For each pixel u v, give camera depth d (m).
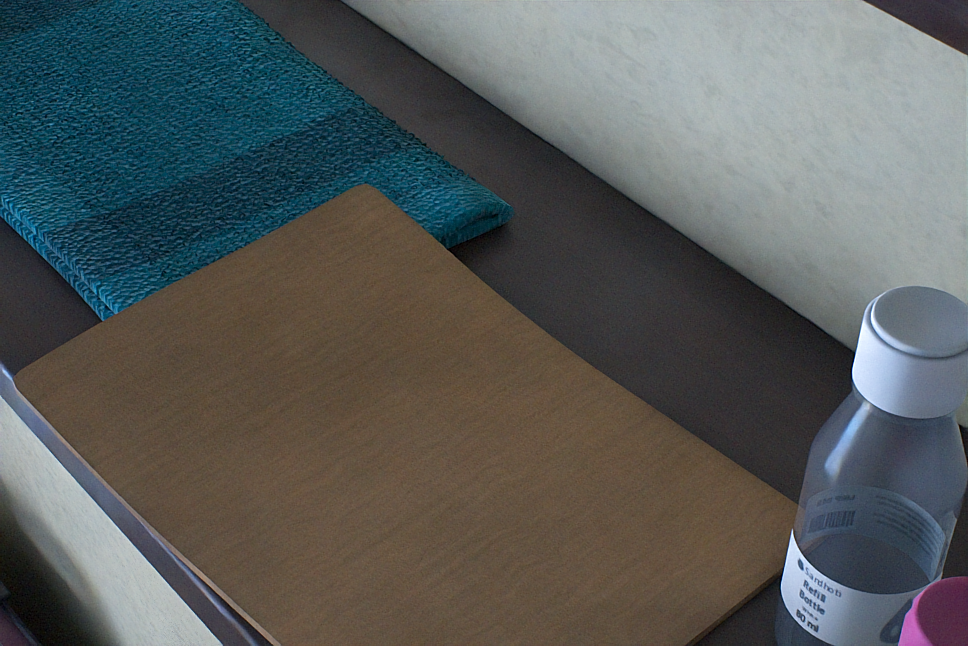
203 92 0.688
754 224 0.608
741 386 0.577
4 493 1.521
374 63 0.725
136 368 0.558
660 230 0.642
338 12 0.755
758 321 0.603
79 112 0.675
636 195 0.654
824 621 0.464
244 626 0.494
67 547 1.434
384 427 0.552
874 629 0.460
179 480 0.531
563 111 0.670
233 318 0.577
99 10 0.736
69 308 0.599
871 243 0.567
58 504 1.406
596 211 0.650
